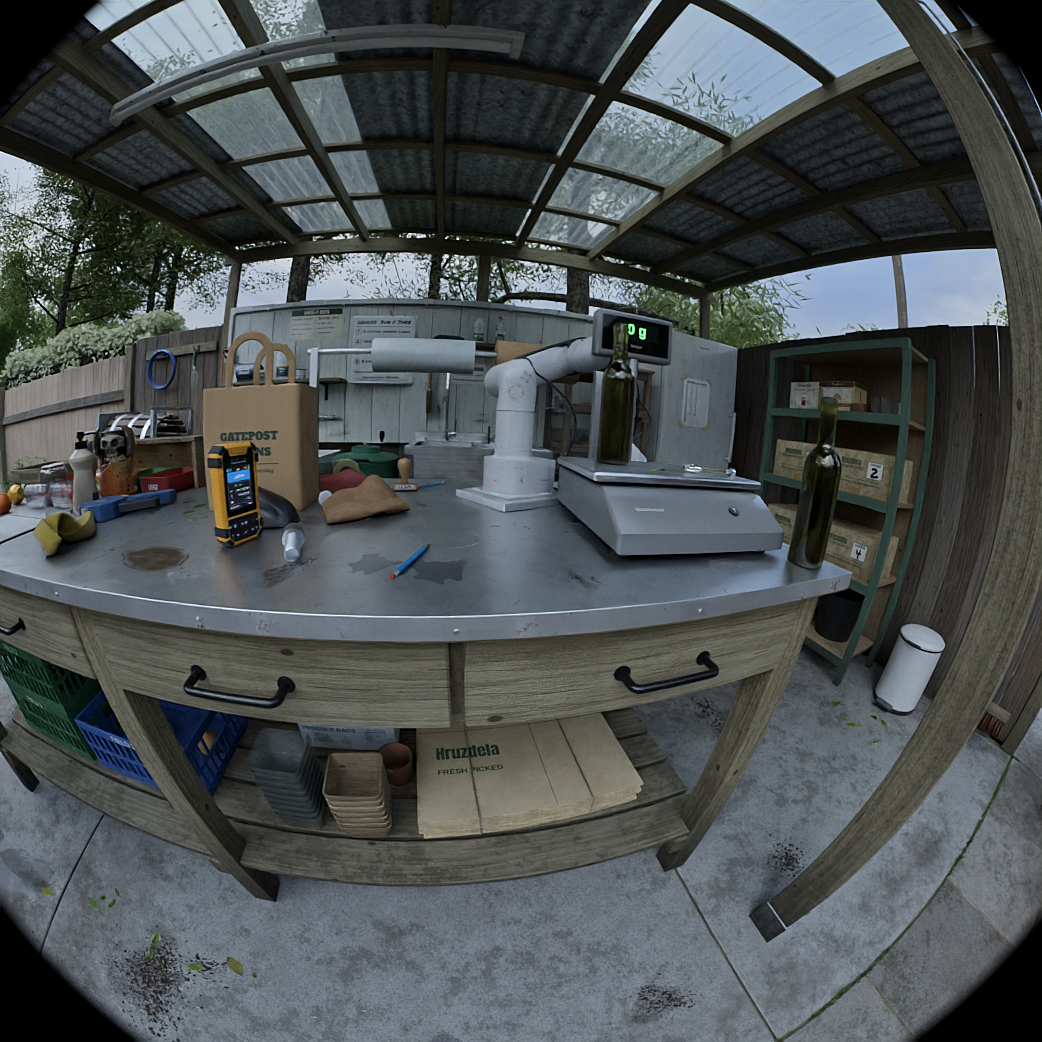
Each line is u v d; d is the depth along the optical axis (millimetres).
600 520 517
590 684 398
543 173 1477
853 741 948
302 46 339
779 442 1820
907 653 1011
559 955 439
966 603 921
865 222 1078
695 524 485
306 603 304
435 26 384
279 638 313
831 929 321
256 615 277
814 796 770
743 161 1035
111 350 2079
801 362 1792
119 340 2085
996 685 192
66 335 1843
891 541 1244
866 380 1451
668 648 410
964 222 588
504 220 2111
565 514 709
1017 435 193
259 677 317
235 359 2118
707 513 506
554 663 380
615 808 687
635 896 583
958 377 940
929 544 1167
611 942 464
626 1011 280
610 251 2478
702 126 870
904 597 1287
